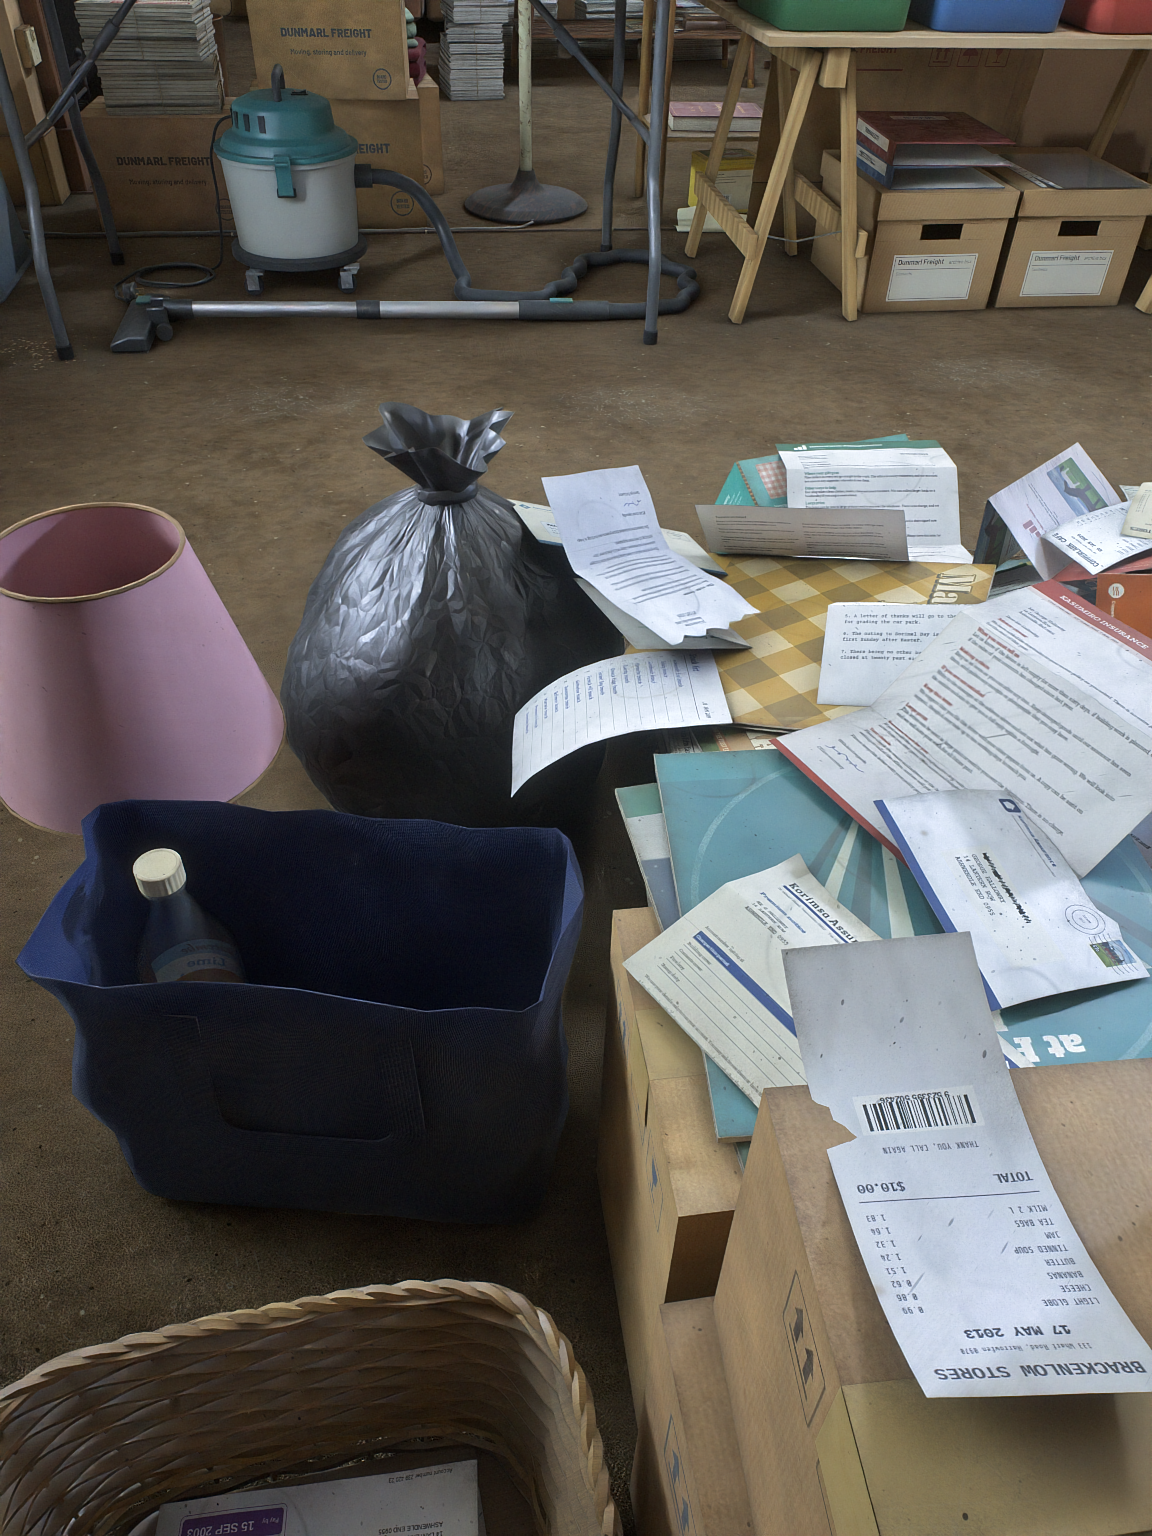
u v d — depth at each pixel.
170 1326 0.645
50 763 0.881
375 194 2.917
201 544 1.705
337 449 1.963
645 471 1.929
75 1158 0.938
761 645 1.045
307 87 2.740
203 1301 0.852
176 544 0.947
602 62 4.944
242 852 0.860
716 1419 0.533
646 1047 0.643
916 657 0.855
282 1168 0.855
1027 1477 0.340
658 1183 0.623
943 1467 0.341
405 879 0.864
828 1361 0.372
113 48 2.668
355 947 0.923
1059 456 1.186
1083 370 2.332
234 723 0.935
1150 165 2.886
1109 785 0.738
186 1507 0.717
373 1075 0.761
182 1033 0.735
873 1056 0.449
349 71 2.726
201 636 0.894
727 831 0.762
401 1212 0.887
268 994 0.705
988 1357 0.347
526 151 3.044
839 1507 0.366
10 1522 0.639
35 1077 0.995
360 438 1.999
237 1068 0.759
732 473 1.416
